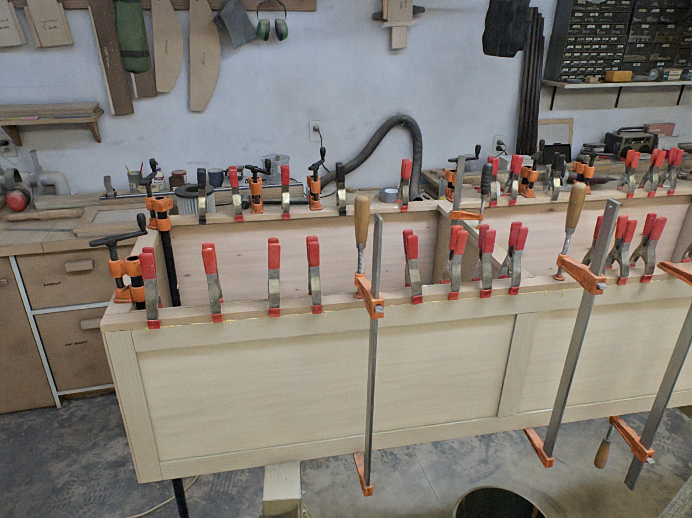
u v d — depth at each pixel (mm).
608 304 1239
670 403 1455
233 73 2602
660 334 1329
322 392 1203
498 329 1217
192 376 1113
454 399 1295
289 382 1171
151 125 2611
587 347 1300
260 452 1243
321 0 2556
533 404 1358
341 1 2582
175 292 1541
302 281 1727
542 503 1973
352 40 2678
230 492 2008
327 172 2967
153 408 1132
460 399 1299
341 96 2793
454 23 2775
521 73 3003
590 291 1065
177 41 2434
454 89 2941
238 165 2816
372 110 2872
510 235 1137
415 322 1154
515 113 3108
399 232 1712
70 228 2198
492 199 1681
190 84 2529
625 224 1181
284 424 1225
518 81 3020
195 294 1673
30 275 2118
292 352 1134
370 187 3079
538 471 2111
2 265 2068
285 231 1633
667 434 2303
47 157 2554
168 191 2448
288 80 2685
